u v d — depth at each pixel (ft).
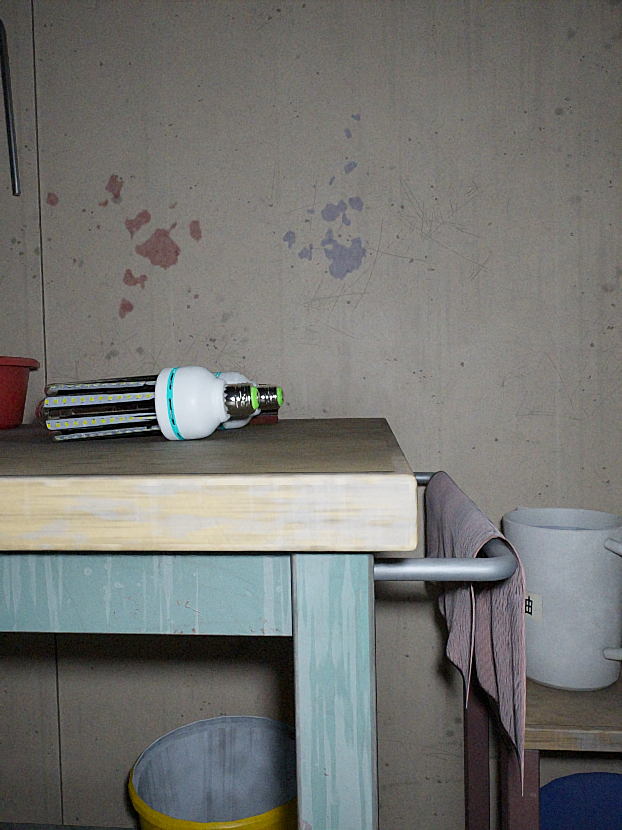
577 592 2.137
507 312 2.886
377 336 2.946
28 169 3.075
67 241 3.070
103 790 3.163
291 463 1.090
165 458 1.223
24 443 1.708
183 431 1.645
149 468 1.062
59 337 3.093
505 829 2.002
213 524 0.953
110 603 1.076
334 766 1.017
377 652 3.004
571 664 2.166
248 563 1.051
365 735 1.010
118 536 0.968
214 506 0.952
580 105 2.821
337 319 2.961
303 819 1.025
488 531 1.408
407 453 2.954
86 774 3.168
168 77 2.992
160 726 3.122
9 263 3.102
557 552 2.146
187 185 3.003
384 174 2.914
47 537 0.979
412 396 2.942
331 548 0.939
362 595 1.002
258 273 2.988
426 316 2.921
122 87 3.015
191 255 3.015
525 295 2.876
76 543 0.975
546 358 2.878
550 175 2.845
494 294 2.889
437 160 2.889
